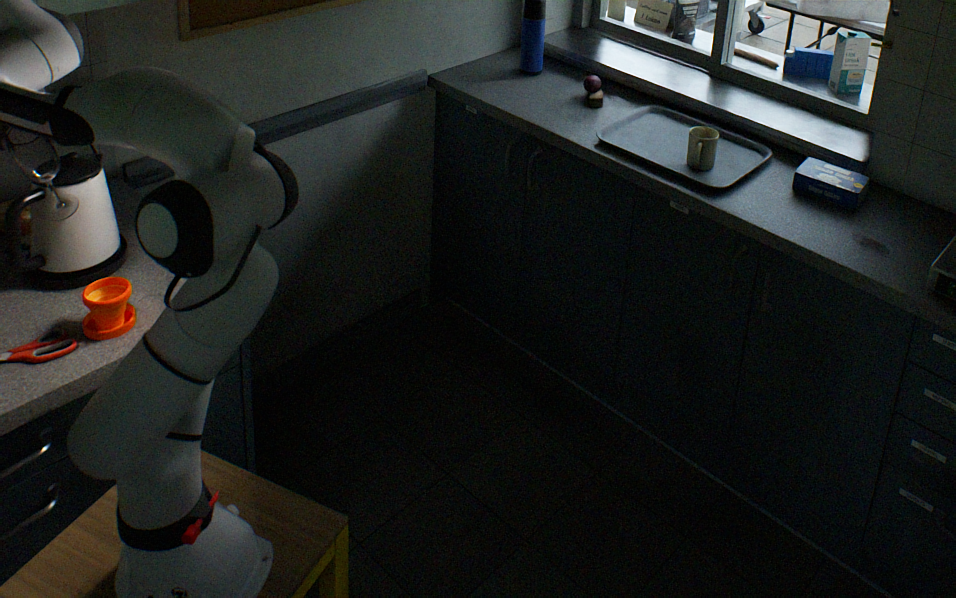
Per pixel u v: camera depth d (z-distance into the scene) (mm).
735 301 2223
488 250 2832
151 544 1231
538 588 2120
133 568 1235
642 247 2394
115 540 1358
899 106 2255
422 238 2993
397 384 2725
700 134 2370
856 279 1943
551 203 2596
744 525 2336
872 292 1924
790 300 2115
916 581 2037
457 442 2526
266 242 2478
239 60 2257
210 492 1453
